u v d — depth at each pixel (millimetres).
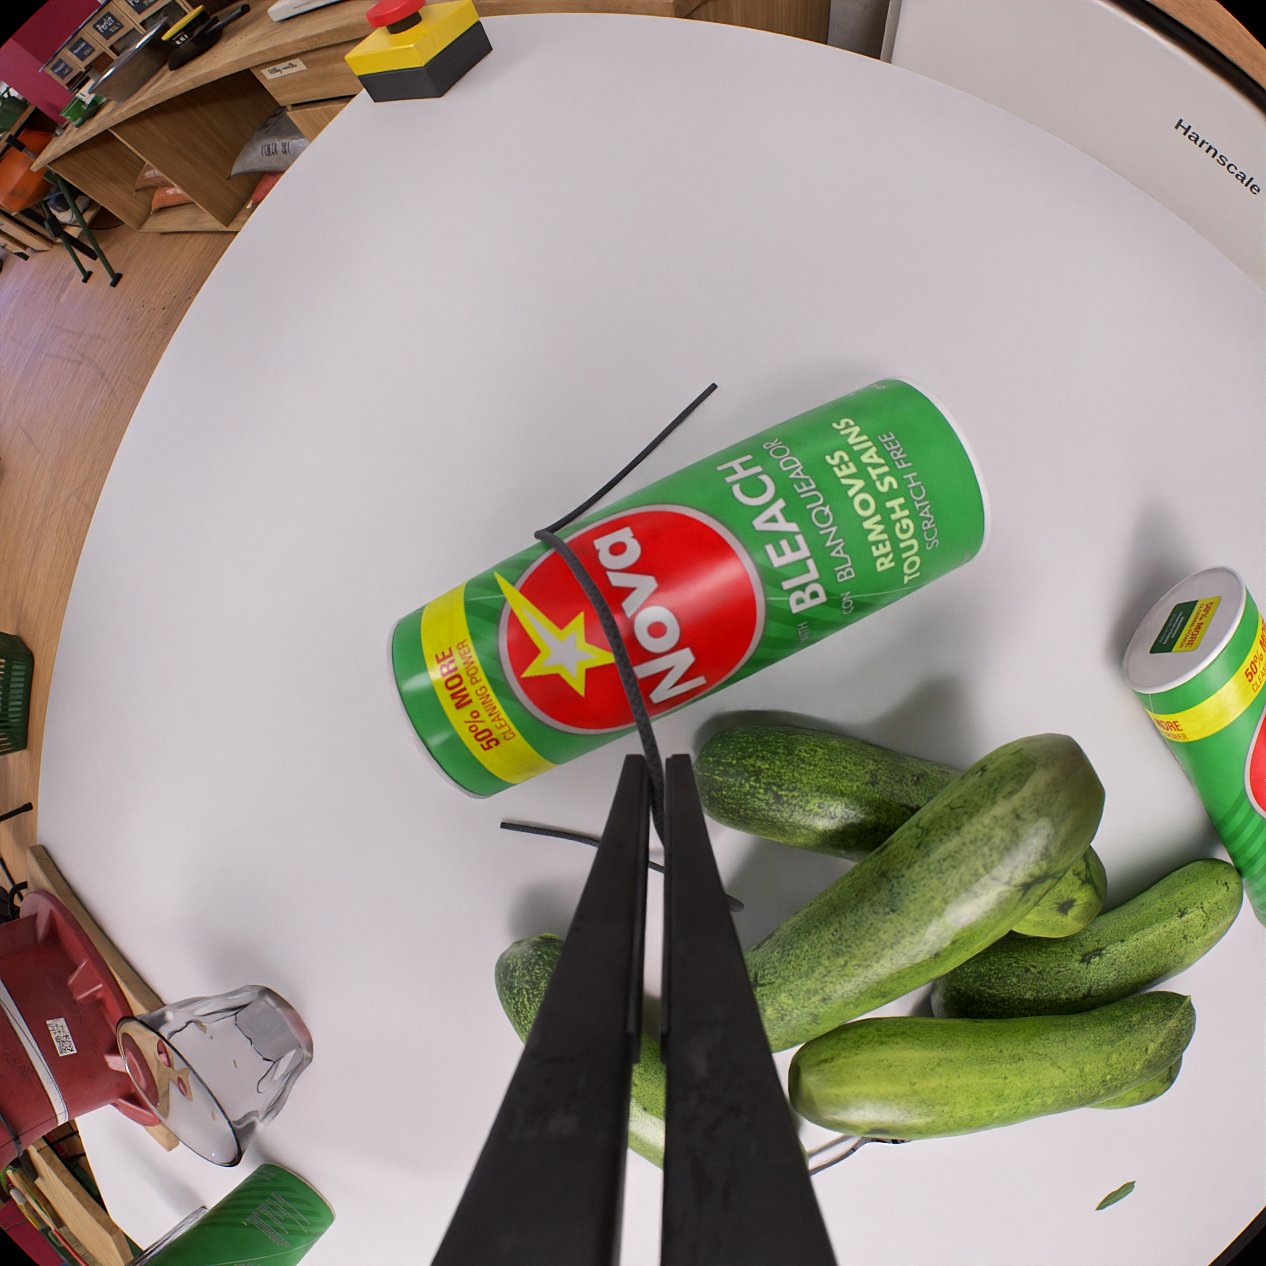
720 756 181
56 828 271
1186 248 183
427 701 158
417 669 160
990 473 201
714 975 73
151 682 255
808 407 214
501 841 220
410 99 264
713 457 166
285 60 418
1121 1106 130
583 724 162
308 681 237
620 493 222
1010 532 199
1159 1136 149
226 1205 169
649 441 222
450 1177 213
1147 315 189
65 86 512
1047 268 200
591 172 236
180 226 1180
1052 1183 162
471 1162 212
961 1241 166
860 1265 175
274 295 261
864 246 214
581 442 226
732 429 217
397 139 260
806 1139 191
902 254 211
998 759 130
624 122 237
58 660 276
